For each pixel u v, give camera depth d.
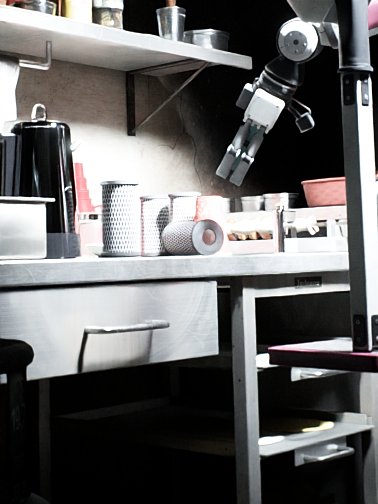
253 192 2.811
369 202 1.449
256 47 2.881
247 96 1.711
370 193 1.452
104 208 1.645
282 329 2.332
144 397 2.426
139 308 1.570
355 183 1.450
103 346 1.507
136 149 2.481
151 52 2.260
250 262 1.772
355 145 1.454
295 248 2.048
